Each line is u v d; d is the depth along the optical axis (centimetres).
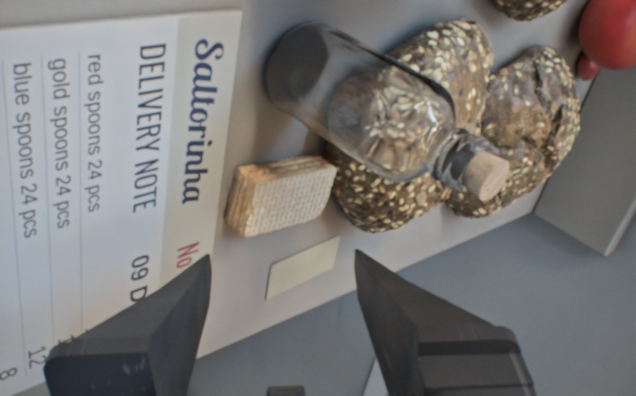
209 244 29.1
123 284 26.8
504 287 62.2
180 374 21.1
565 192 53.7
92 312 26.4
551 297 58.8
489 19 35.8
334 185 32.1
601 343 56.3
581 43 42.6
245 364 97.8
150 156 24.3
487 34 36.5
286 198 29.2
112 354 17.4
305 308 38.5
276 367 92.1
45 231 22.8
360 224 34.7
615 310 54.7
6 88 19.2
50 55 19.6
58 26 19.4
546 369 60.7
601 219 51.9
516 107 38.1
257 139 28.2
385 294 20.9
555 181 54.1
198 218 27.8
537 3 32.9
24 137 20.4
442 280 67.4
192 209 27.2
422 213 34.5
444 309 19.3
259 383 96.1
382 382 76.6
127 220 25.1
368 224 34.3
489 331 18.0
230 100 25.5
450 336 17.9
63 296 24.9
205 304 24.0
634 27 39.7
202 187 27.0
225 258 30.9
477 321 18.4
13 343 24.4
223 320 33.4
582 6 42.6
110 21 20.4
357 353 79.2
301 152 30.7
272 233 32.4
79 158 22.2
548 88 38.8
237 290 32.9
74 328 26.2
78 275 24.9
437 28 30.9
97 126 22.0
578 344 57.8
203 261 24.3
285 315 37.4
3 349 24.3
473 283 64.7
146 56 21.9
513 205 52.6
